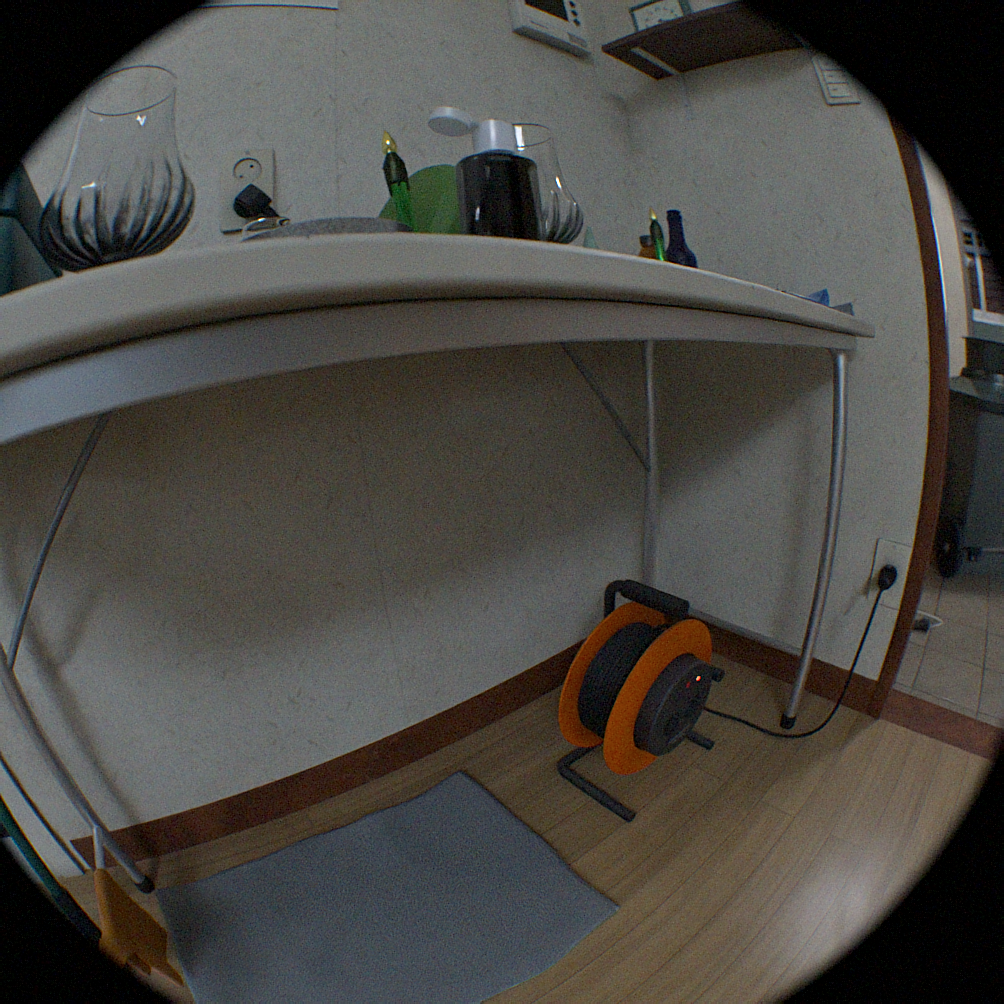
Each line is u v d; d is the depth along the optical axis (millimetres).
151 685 575
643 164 881
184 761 615
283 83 488
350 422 683
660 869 573
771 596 928
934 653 837
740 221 763
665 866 576
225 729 650
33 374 120
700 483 1024
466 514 825
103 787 535
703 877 539
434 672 853
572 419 917
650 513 985
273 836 677
